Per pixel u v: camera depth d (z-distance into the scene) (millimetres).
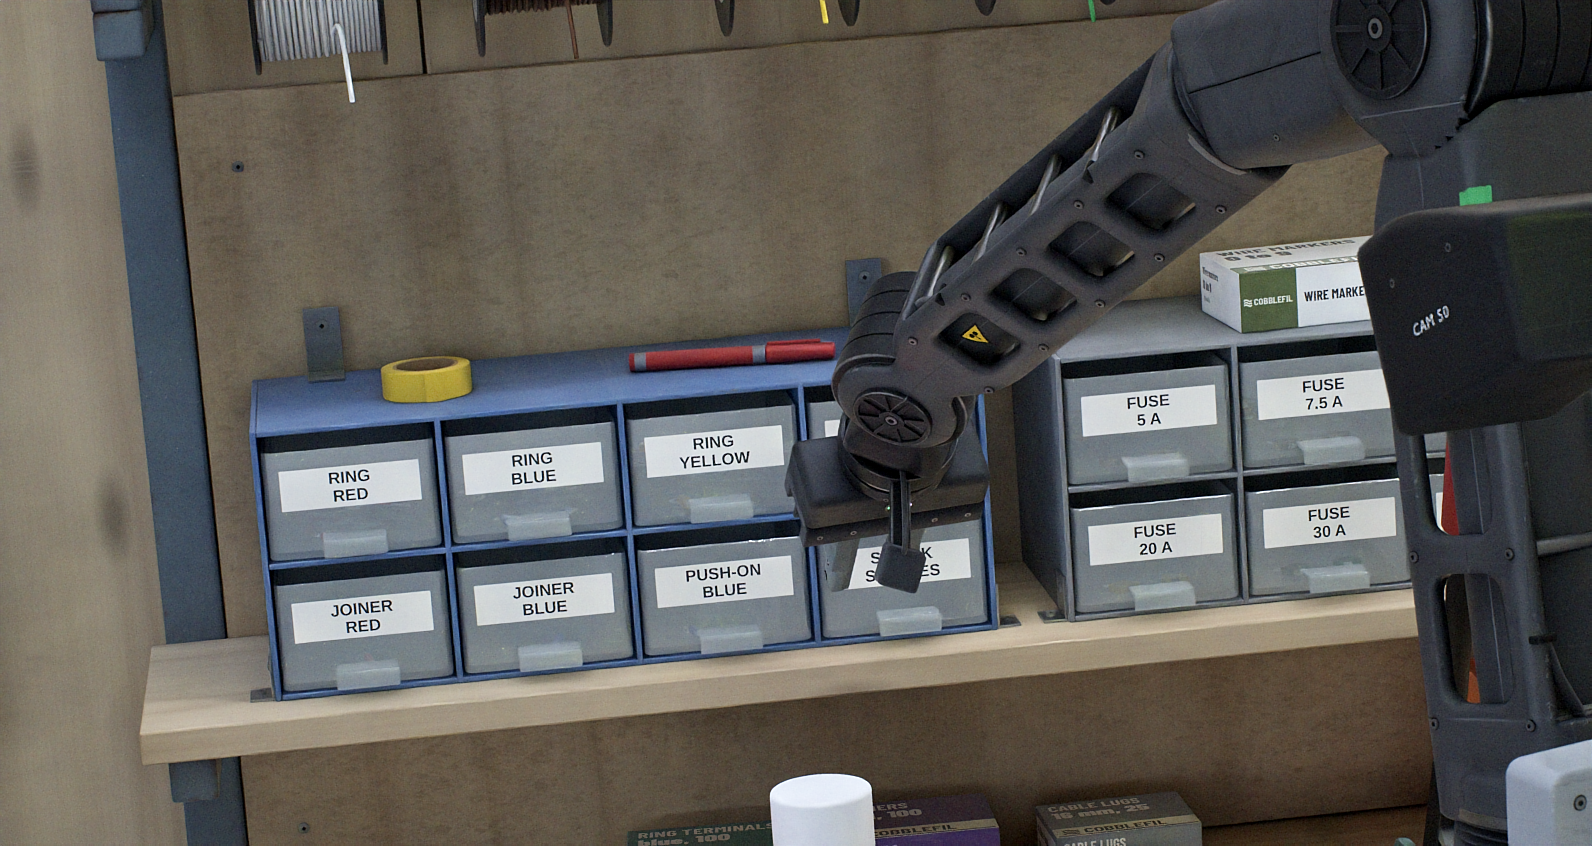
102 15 2483
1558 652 1865
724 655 2606
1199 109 1995
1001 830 2844
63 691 2804
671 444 2574
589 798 2801
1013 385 2769
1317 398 2622
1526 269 1306
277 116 2679
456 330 2723
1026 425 2730
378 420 2548
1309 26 1921
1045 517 2687
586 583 2585
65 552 2785
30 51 2714
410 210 2703
